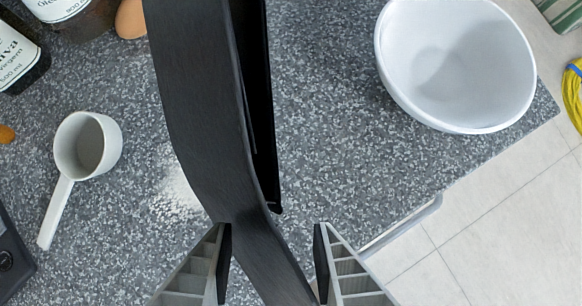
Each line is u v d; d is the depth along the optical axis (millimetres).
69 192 339
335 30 350
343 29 350
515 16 1182
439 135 367
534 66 300
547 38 1195
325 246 138
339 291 118
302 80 356
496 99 343
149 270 374
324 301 132
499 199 1270
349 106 361
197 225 370
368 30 351
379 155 368
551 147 1252
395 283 1293
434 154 369
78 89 347
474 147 369
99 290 374
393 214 375
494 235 1285
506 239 1288
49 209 344
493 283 1305
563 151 1254
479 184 1262
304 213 373
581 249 1302
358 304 118
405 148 368
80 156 353
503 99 337
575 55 1205
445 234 1279
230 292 379
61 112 349
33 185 357
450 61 352
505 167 1257
